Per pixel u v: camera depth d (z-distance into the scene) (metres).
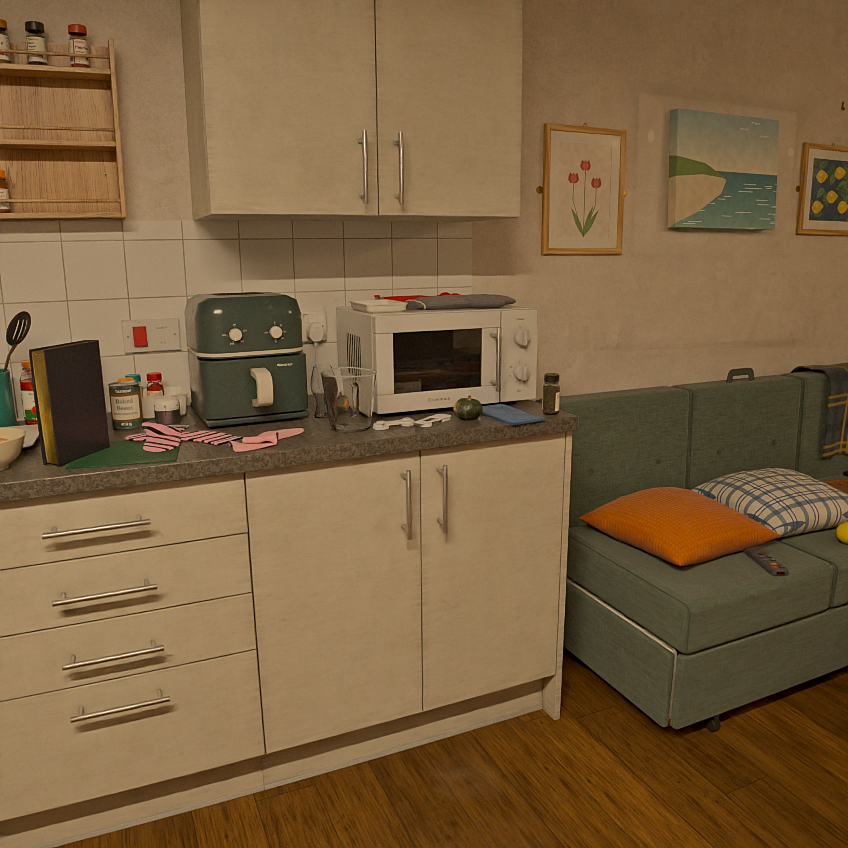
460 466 1.773
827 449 2.847
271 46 1.627
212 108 1.604
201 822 1.696
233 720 1.663
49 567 1.430
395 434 1.685
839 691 2.178
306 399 1.829
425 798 1.777
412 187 1.833
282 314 1.748
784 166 2.769
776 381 2.711
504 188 1.937
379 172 1.790
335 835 1.660
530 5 2.209
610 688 2.227
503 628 1.930
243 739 1.683
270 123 1.661
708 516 2.121
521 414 1.858
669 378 2.742
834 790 1.767
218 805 1.752
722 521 2.112
